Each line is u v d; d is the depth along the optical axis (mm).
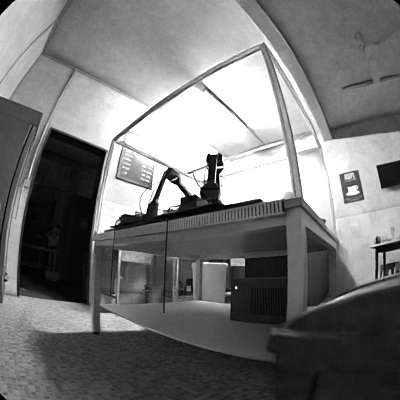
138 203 3148
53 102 2201
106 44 2165
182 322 1118
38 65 1940
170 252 1969
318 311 255
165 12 1805
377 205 2939
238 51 2420
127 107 3234
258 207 646
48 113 2146
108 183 2804
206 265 2342
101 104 2839
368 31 1494
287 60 2232
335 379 194
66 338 981
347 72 2367
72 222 3883
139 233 1013
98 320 1277
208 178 1117
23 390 294
